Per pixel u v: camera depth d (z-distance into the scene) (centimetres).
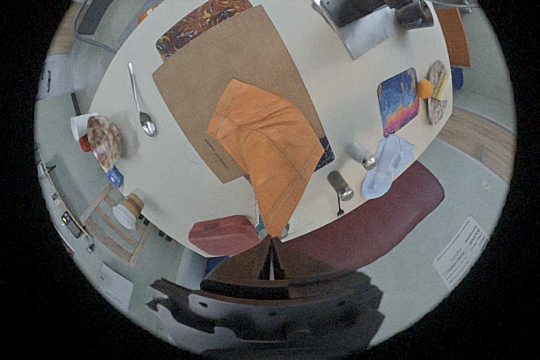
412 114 30.3
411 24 15.8
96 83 64.5
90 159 71.7
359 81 25.8
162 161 27.0
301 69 24.0
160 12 15.9
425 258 24.4
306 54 23.1
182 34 18.9
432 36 21.7
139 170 27.1
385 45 23.2
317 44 22.6
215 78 22.4
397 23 20.2
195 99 23.2
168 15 16.7
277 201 12.2
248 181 30.8
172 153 26.6
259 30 20.4
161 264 88.0
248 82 23.4
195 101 23.3
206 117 24.5
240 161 27.9
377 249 47.6
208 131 25.1
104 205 67.5
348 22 19.6
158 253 97.9
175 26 17.9
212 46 20.4
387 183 35.4
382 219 59.1
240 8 18.8
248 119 24.1
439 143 74.5
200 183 30.0
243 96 23.1
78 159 51.1
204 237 28.4
